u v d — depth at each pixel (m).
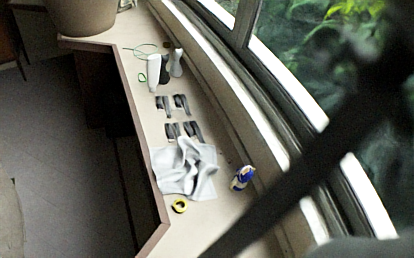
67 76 2.067
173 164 0.642
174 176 0.623
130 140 1.547
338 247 0.114
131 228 1.256
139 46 0.955
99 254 1.278
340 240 0.124
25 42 2.037
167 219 0.568
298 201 0.102
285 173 0.114
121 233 1.336
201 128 0.709
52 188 1.485
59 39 1.020
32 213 1.400
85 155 1.606
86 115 1.671
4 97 1.966
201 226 0.558
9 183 1.383
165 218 0.569
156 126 0.714
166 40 0.983
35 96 1.942
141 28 1.049
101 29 1.003
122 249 1.291
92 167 1.557
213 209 0.578
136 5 1.126
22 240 1.223
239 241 0.174
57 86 1.997
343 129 0.070
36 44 2.092
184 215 0.572
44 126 1.754
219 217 0.568
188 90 0.799
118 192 1.464
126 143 1.535
